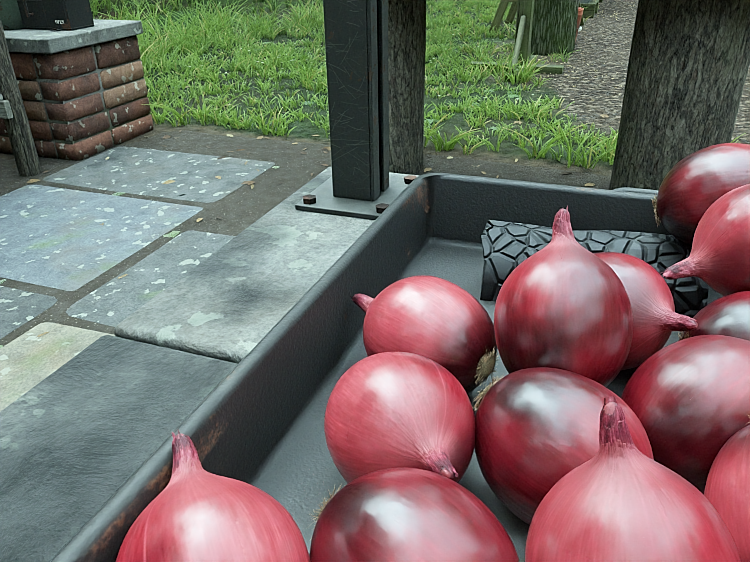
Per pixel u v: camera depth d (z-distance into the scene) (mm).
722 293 414
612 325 340
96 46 2534
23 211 2086
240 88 3508
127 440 405
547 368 321
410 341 378
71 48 2403
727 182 449
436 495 250
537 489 289
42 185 2300
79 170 2433
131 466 385
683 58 1763
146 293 1596
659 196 492
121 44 2652
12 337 1438
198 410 311
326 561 247
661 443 314
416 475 261
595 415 289
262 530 240
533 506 294
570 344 336
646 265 411
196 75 3916
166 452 286
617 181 2033
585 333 335
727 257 393
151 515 245
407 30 2054
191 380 457
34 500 363
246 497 250
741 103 3078
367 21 640
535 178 2249
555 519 239
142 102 2815
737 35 1720
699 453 305
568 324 336
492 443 305
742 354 316
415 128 2232
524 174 2287
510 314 354
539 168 2338
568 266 348
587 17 5648
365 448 301
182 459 276
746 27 1718
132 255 1788
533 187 566
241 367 340
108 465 386
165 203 2119
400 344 381
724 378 307
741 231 387
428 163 2415
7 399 1245
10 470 384
